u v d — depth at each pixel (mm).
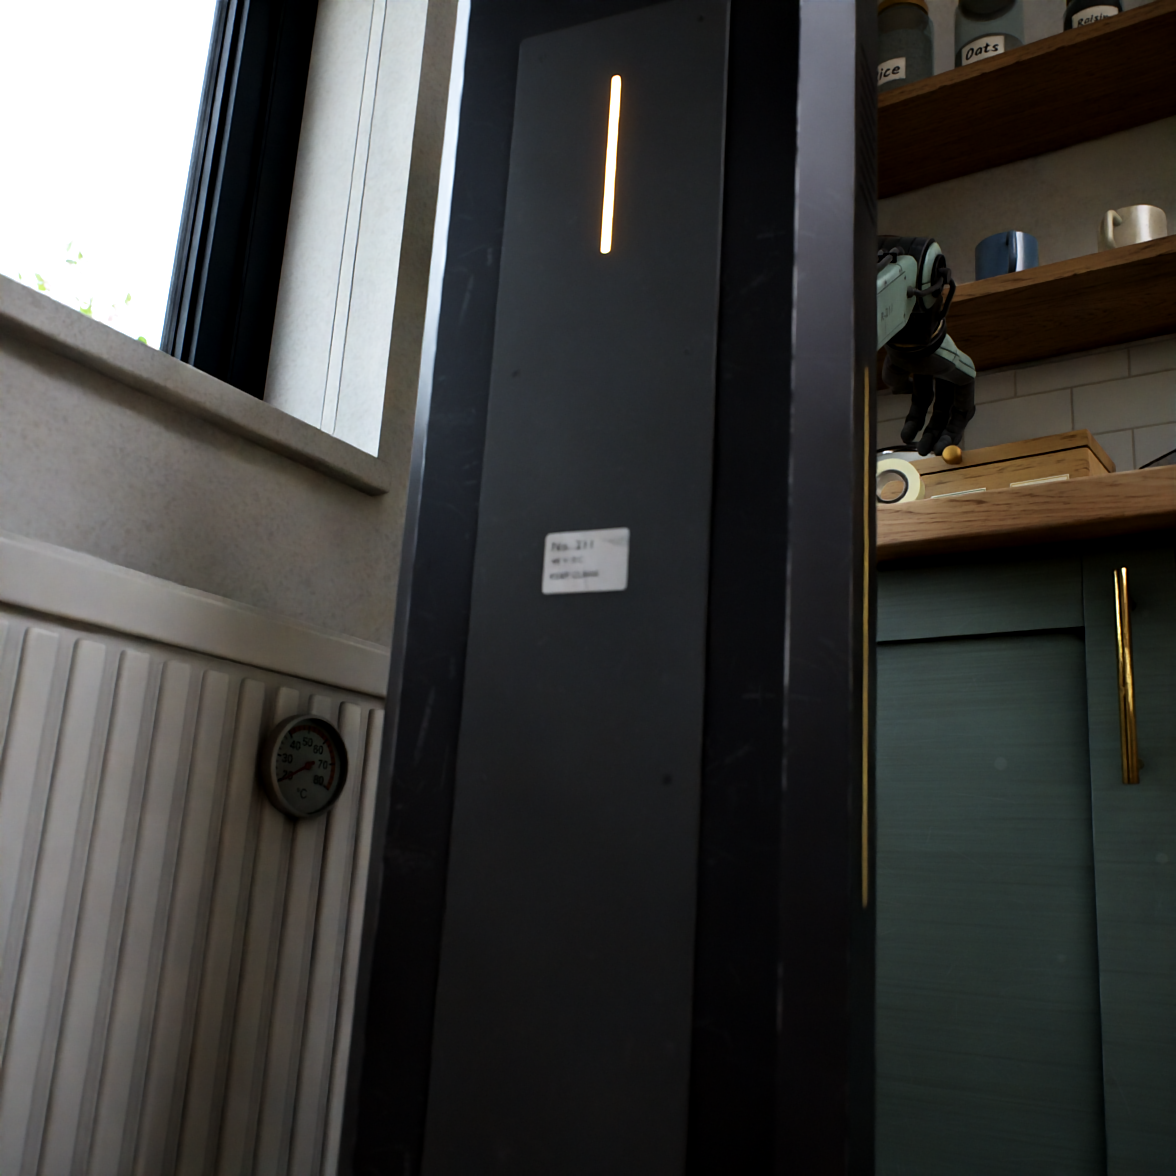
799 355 573
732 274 596
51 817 710
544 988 539
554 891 549
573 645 577
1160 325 1530
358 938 913
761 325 582
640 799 543
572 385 615
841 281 592
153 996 765
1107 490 921
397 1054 562
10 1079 675
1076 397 1601
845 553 559
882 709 1036
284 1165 844
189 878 787
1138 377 1561
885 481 1077
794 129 602
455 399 645
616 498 588
